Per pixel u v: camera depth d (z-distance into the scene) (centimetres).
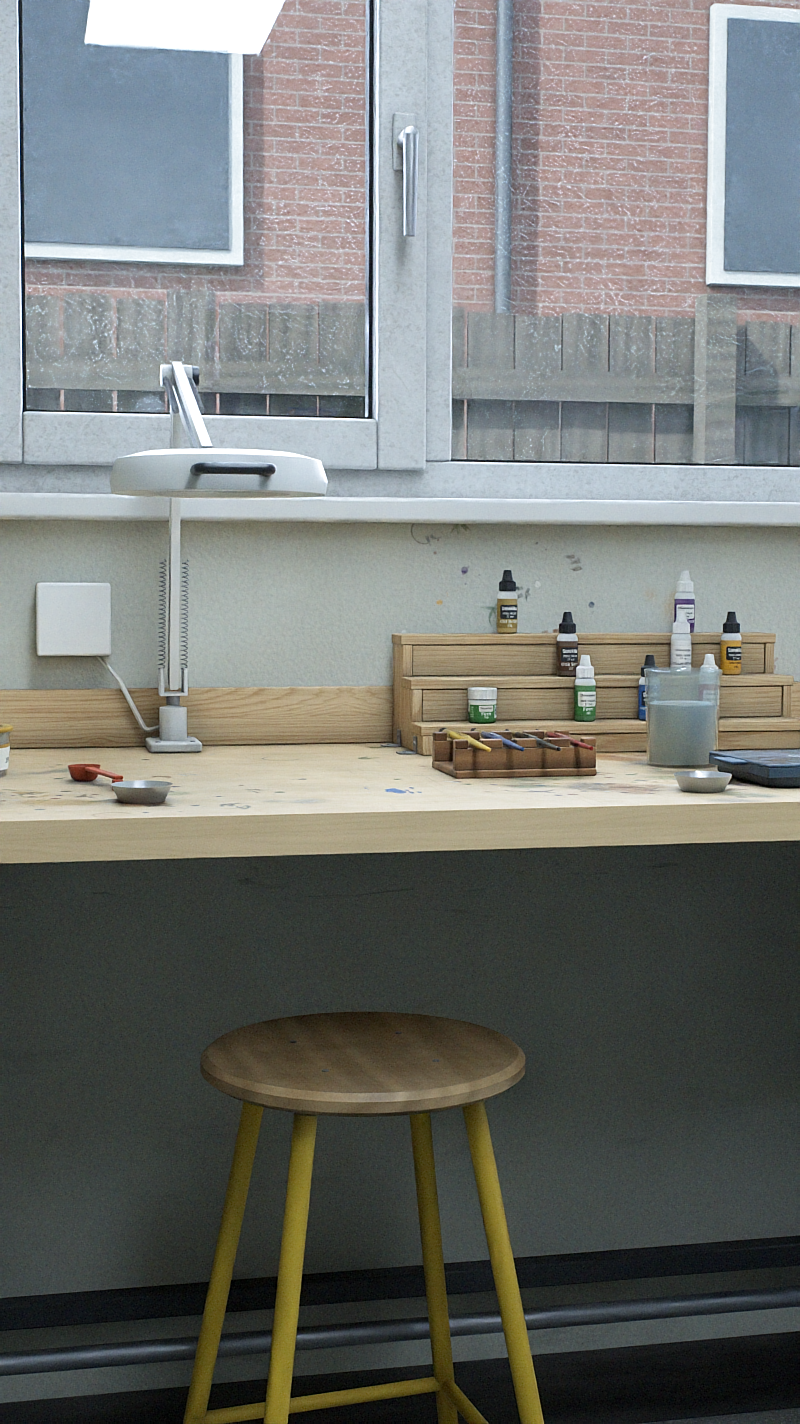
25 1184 218.5
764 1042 237.4
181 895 220.0
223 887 221.0
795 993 237.9
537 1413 171.6
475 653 217.9
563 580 227.4
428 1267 194.1
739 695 219.5
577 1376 234.7
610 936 231.9
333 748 215.0
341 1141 226.3
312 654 221.4
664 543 229.8
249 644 219.7
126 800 162.4
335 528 220.9
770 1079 238.0
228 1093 168.0
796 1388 241.4
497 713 213.3
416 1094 163.3
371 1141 227.2
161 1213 222.2
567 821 161.4
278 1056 175.9
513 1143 231.1
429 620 224.1
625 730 210.7
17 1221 218.6
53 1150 218.9
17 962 216.4
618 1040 233.1
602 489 233.4
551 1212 232.8
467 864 227.3
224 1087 168.5
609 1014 232.6
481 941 228.4
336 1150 226.3
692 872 233.7
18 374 215.0
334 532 220.9
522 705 213.9
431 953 227.1
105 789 173.3
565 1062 231.8
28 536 213.3
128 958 219.2
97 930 218.2
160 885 219.4
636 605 229.6
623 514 224.3
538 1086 231.3
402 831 158.3
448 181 226.4
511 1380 232.8
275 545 219.5
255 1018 223.0
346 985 225.1
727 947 235.4
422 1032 185.3
